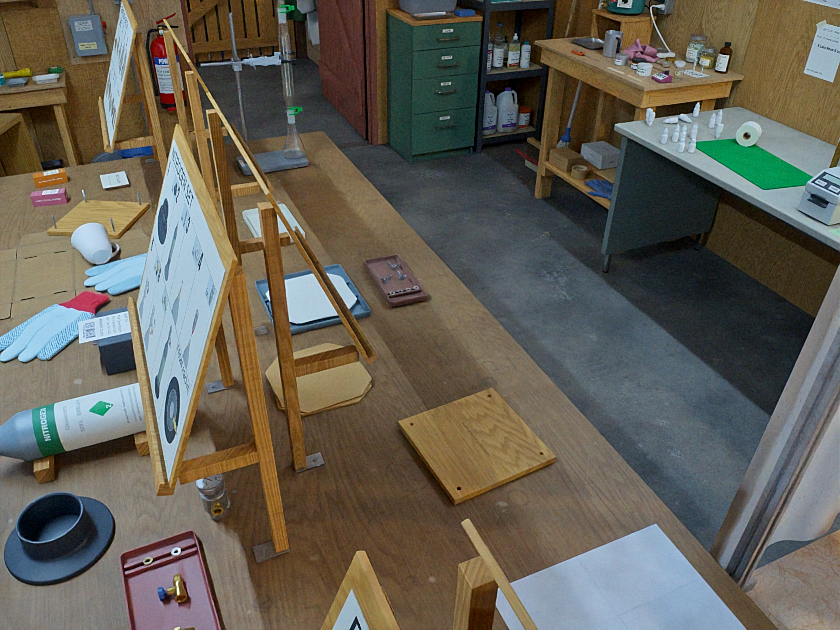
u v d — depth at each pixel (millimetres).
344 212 1896
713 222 3491
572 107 4129
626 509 1059
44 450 1069
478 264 3392
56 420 1071
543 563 977
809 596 1127
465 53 4147
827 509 1173
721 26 3157
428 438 1165
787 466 948
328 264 1662
